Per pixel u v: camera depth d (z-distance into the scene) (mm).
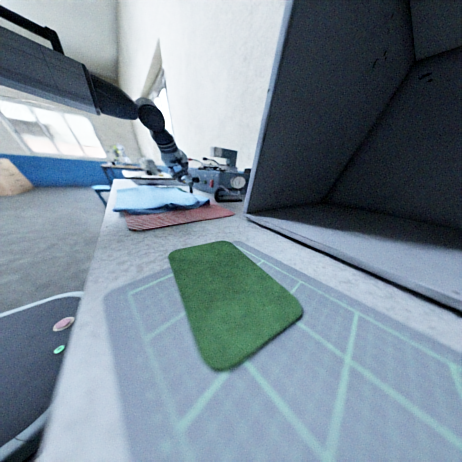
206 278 132
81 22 1777
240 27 581
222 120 864
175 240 204
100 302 106
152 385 67
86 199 2562
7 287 757
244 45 595
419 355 87
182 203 343
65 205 2148
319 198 461
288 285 134
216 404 63
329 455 53
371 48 198
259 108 642
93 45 2118
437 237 238
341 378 74
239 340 86
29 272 865
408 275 133
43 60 198
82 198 2609
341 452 54
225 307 106
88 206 2183
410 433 59
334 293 129
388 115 319
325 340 91
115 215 283
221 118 865
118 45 2036
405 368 80
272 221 256
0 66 185
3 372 326
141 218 269
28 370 332
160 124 318
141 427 56
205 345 82
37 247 1108
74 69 215
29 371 330
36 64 197
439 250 190
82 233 1370
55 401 62
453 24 205
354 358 83
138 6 1184
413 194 331
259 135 200
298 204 402
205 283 126
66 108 2859
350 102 246
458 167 275
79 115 3069
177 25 882
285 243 220
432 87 267
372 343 91
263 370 75
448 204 298
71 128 3124
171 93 1267
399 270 140
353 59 193
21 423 266
